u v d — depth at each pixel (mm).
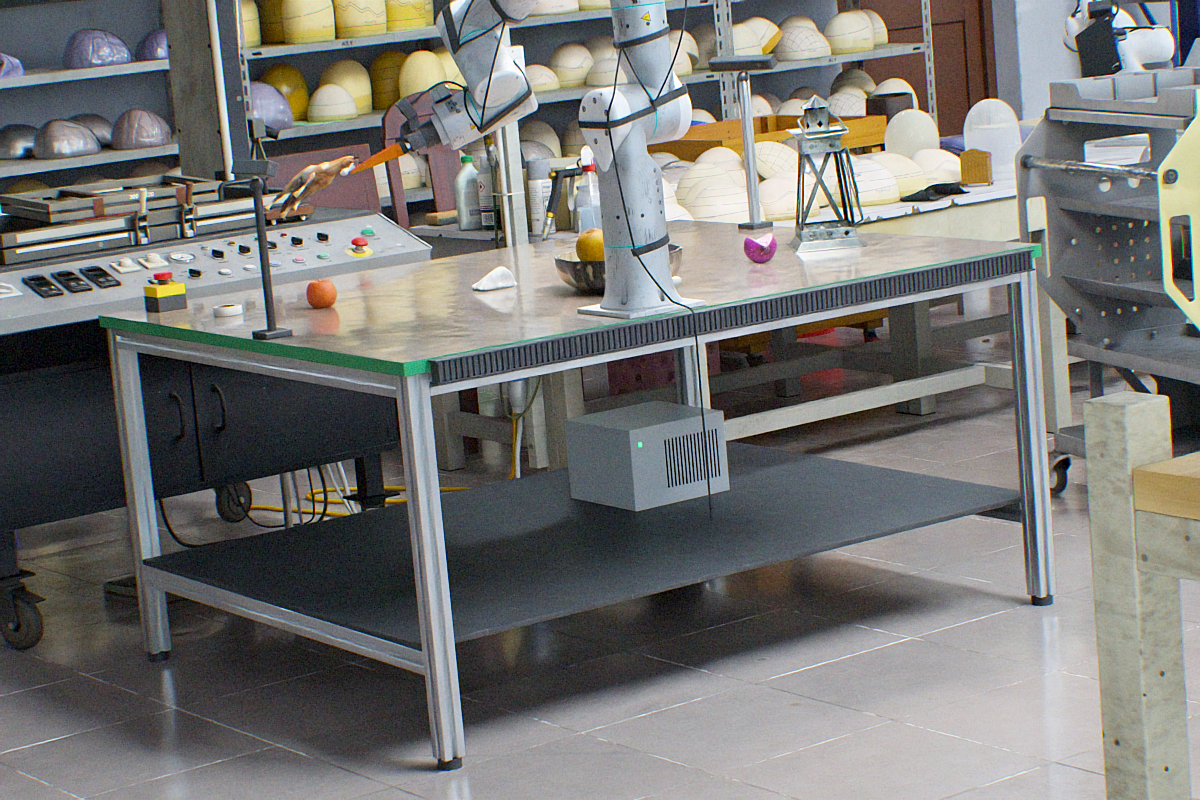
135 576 7143
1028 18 12400
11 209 7056
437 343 5495
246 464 6945
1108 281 7283
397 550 6273
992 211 7886
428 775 5432
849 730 5480
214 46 7430
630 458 6434
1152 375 7364
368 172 8808
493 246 7961
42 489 6643
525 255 6749
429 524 5383
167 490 6845
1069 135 7191
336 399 7074
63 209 6848
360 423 7119
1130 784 1420
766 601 6519
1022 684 5682
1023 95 12422
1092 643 5932
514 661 6196
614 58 10775
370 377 5426
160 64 9442
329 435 7071
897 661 5928
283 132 9727
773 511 6327
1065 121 7170
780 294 5761
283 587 6019
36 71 9437
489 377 5415
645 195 5613
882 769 5222
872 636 6138
